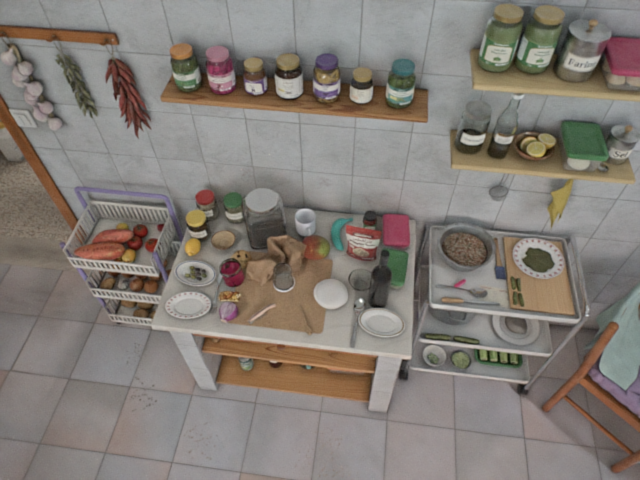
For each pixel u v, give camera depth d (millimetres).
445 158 1918
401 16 1502
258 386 2471
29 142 2144
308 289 2001
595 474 2302
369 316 1921
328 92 1605
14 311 2836
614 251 2214
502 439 2398
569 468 2318
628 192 1933
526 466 2325
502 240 2173
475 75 1463
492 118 1746
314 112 1633
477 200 2075
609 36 1349
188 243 2072
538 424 2439
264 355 2187
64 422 2462
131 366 2634
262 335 1884
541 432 2416
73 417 2476
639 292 1994
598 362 2110
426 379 2579
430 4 1462
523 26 1477
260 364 2540
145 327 2769
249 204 1972
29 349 2695
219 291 2001
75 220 2549
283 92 1627
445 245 2107
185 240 2156
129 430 2436
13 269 3008
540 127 1750
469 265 2040
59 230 3185
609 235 2137
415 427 2435
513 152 1725
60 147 2154
